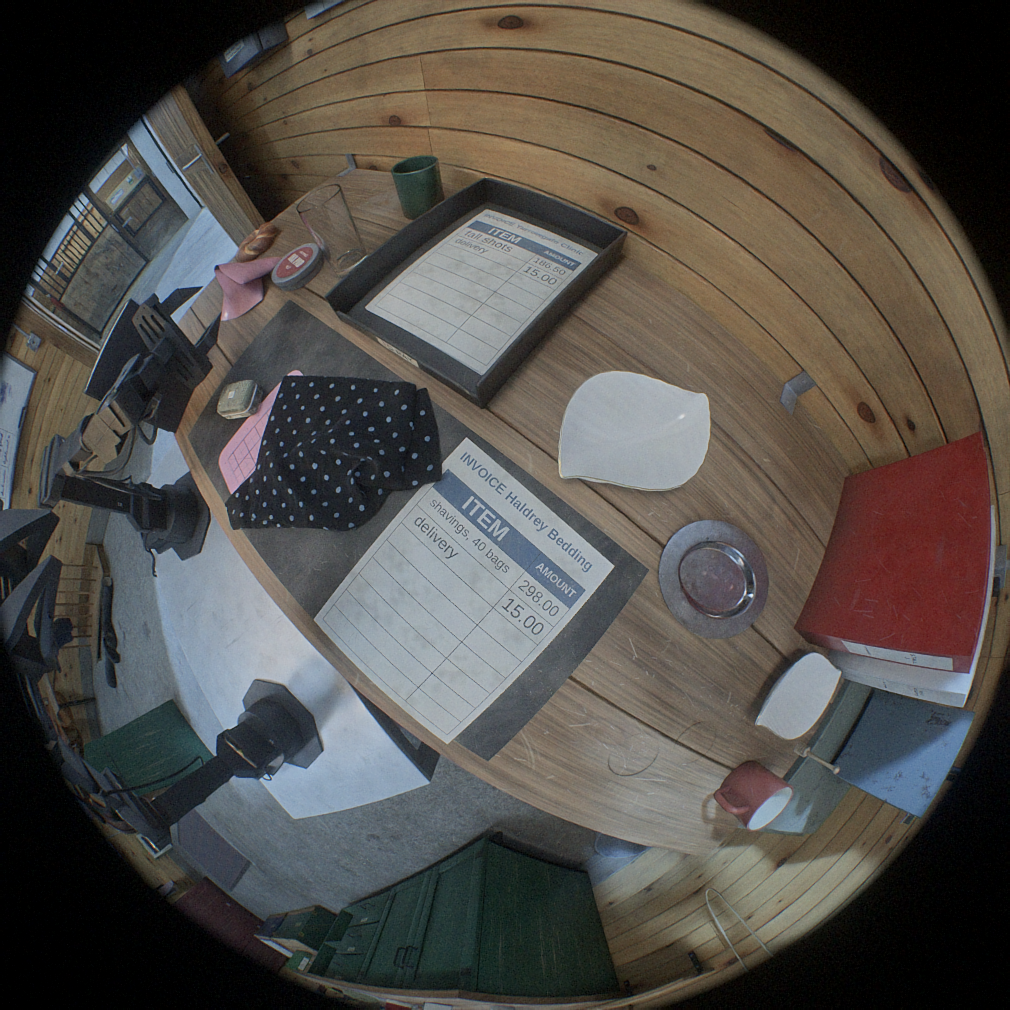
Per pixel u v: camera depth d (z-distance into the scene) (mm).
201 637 481
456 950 240
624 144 220
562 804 279
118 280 1194
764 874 236
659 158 214
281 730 403
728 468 342
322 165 474
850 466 346
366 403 349
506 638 314
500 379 334
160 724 697
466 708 301
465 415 349
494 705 302
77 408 554
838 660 271
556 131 244
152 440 242
